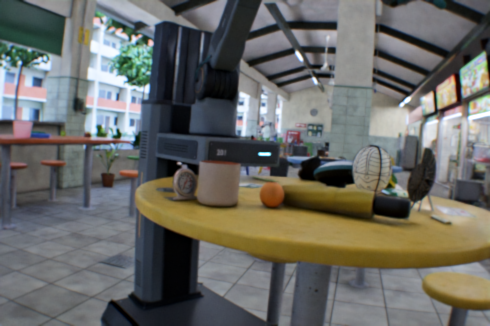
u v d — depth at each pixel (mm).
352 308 2006
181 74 1306
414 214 781
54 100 4898
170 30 1257
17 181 4222
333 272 2594
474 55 7983
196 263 1422
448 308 2006
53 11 4458
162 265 1321
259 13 8889
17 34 3986
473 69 7325
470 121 8513
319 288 915
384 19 8627
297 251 511
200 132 1137
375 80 16195
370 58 3950
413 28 8299
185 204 708
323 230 585
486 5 5482
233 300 2025
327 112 20085
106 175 5345
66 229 3039
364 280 2459
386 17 8428
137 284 1330
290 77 16820
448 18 6801
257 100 14484
